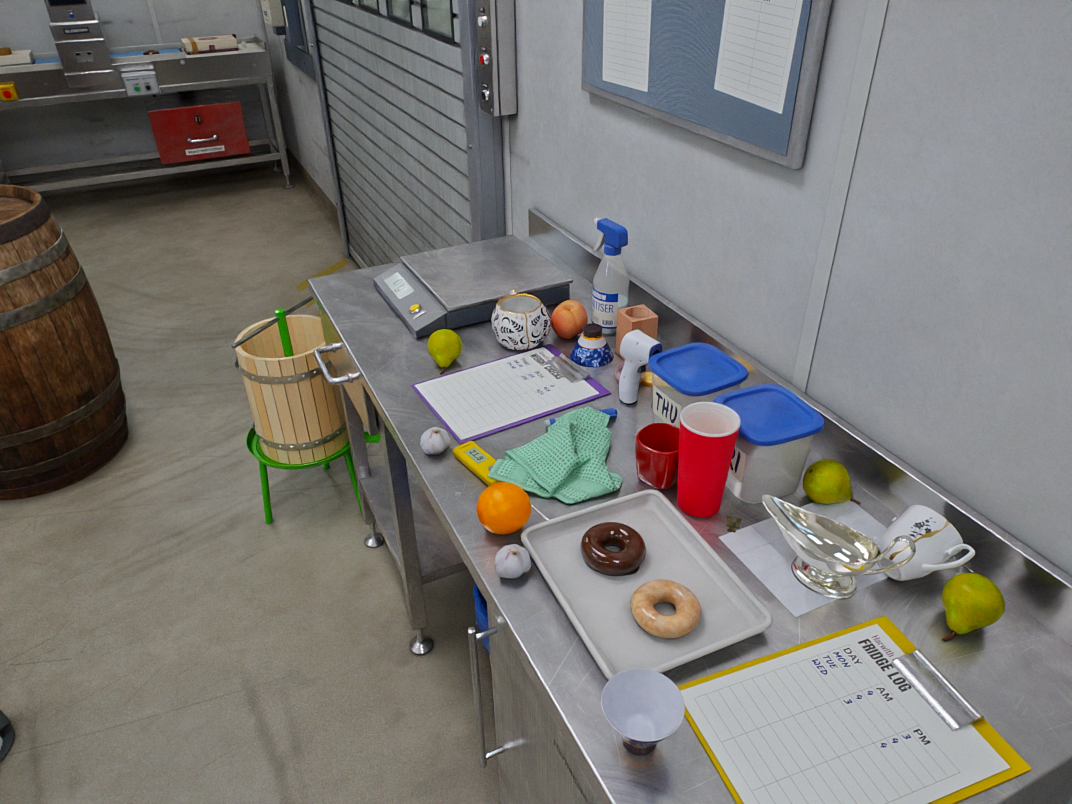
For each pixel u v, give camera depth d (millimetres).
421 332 1658
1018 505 1009
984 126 922
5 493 2597
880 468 1185
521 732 1158
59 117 5145
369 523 2366
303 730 1884
